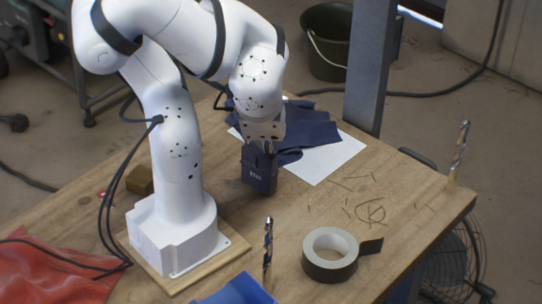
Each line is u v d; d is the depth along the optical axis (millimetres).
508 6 3091
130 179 1428
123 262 1286
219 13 1066
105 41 1007
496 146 2927
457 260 2009
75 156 2813
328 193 1457
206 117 1621
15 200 2628
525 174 2809
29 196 2646
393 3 1405
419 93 3146
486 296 1984
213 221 1280
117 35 1001
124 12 989
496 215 2642
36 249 1267
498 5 3054
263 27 1127
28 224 1371
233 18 1082
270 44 1142
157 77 1213
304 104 1629
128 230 1307
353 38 1498
